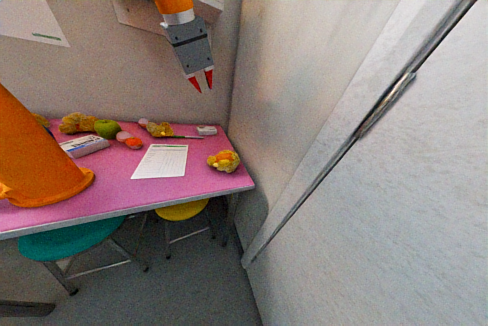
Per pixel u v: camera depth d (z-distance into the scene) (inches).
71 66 18.35
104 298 24.29
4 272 24.55
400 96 6.38
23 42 15.83
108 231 19.57
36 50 16.51
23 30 15.33
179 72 23.24
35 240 16.65
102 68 19.54
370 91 6.99
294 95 12.44
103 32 17.52
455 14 4.89
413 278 6.54
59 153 10.57
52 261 16.72
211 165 18.77
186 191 14.24
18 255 26.67
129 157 16.90
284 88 13.59
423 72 5.70
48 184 10.32
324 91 9.74
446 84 5.23
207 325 24.00
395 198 6.87
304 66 11.12
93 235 18.39
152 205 12.52
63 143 15.21
